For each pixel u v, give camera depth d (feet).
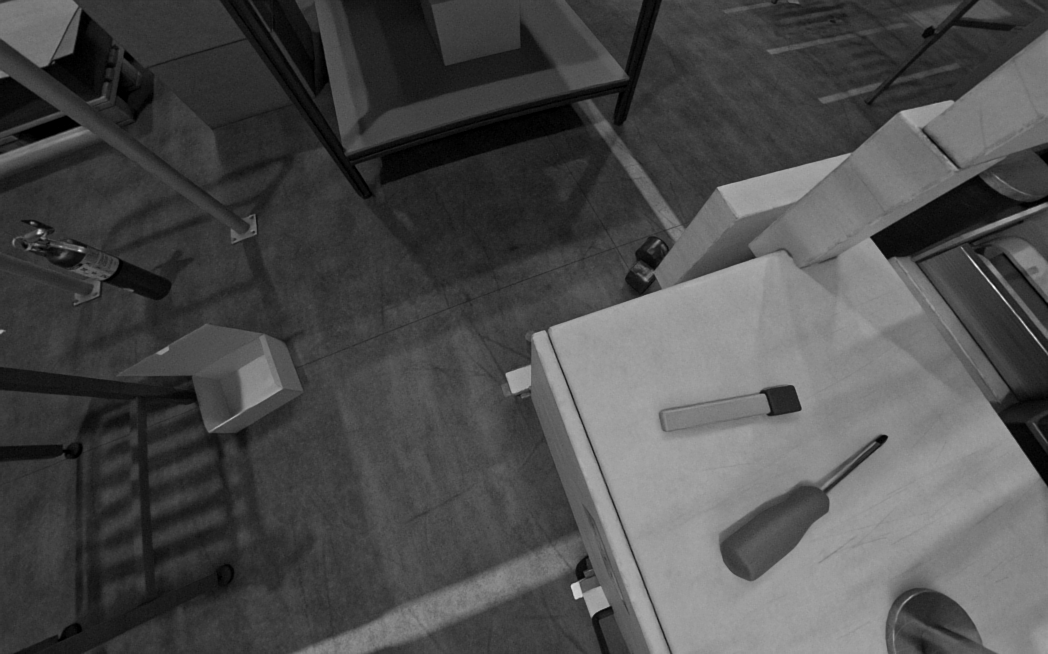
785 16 5.822
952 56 5.561
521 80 3.890
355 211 4.160
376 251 3.959
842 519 0.773
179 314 3.689
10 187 4.410
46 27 4.010
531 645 2.682
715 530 0.771
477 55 4.015
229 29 3.758
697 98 4.919
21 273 3.151
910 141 0.636
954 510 0.775
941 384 0.887
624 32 5.498
